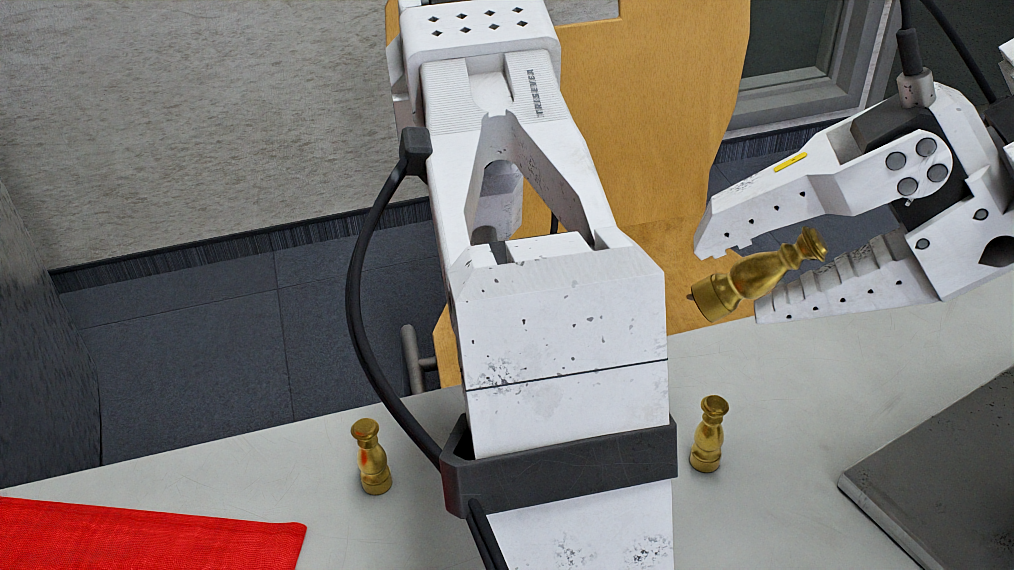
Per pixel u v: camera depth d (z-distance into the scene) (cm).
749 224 31.2
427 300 169.6
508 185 37.6
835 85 200.5
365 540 46.3
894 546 44.9
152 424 148.7
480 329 21.3
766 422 51.2
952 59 234.3
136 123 157.2
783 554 44.8
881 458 47.2
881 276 31.1
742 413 51.8
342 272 176.7
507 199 38.0
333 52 159.0
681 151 101.4
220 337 164.0
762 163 200.3
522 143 29.0
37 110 150.6
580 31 92.6
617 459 23.0
